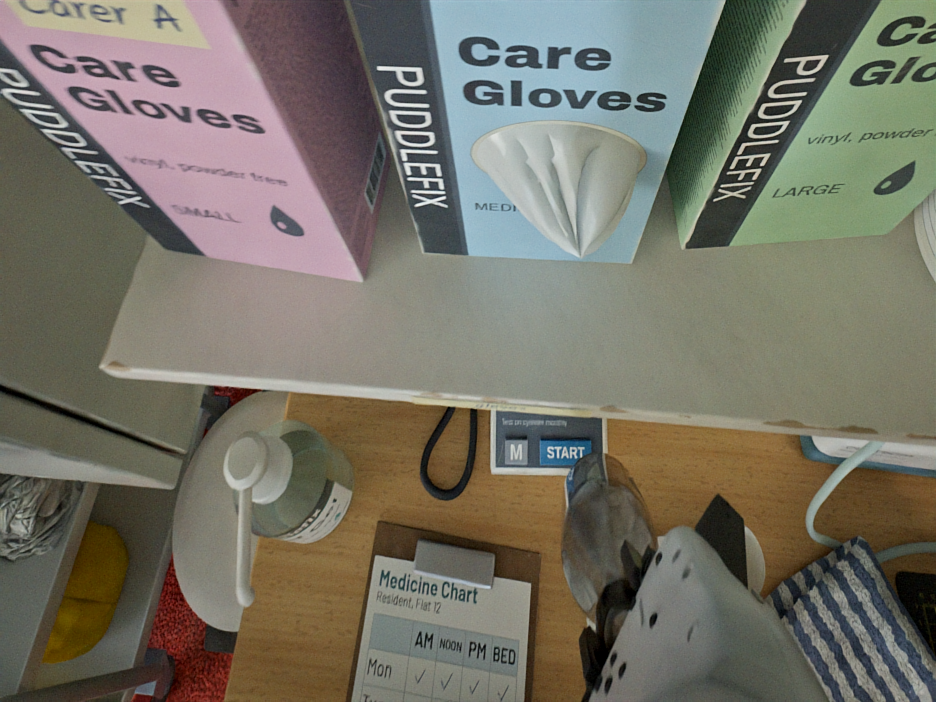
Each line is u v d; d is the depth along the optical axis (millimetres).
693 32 195
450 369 311
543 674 533
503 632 545
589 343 316
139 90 217
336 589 565
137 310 329
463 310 326
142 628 1079
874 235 343
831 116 247
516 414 599
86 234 379
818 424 296
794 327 319
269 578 570
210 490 982
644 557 305
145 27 187
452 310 326
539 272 335
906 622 528
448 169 269
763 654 177
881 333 317
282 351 317
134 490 1207
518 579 564
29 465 417
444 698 523
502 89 223
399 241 346
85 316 380
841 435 302
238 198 275
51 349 354
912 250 338
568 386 306
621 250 323
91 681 923
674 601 212
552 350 315
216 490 980
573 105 228
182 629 1213
